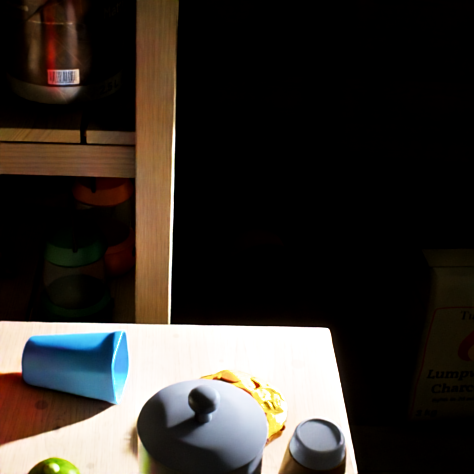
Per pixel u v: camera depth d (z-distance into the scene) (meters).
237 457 0.717
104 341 0.909
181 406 0.753
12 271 1.480
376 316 2.378
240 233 2.399
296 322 2.480
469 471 2.077
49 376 0.905
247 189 2.545
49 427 0.892
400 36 2.308
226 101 2.390
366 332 2.463
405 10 2.270
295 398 0.947
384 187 2.560
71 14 1.041
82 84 1.094
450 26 2.298
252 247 2.342
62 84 1.087
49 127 1.062
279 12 2.259
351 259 2.663
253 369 0.979
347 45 2.316
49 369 0.902
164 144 1.024
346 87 2.382
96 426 0.897
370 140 2.474
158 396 0.768
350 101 2.405
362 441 2.133
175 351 0.995
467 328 2.026
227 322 2.462
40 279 1.481
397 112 2.429
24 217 1.627
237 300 2.361
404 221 2.628
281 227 2.433
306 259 2.629
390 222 2.627
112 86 1.129
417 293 2.062
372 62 2.345
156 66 0.970
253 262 2.306
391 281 2.636
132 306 1.438
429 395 2.130
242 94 2.381
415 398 2.132
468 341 2.049
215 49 2.307
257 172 2.515
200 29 2.275
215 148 2.467
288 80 2.364
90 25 1.059
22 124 1.064
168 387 0.779
